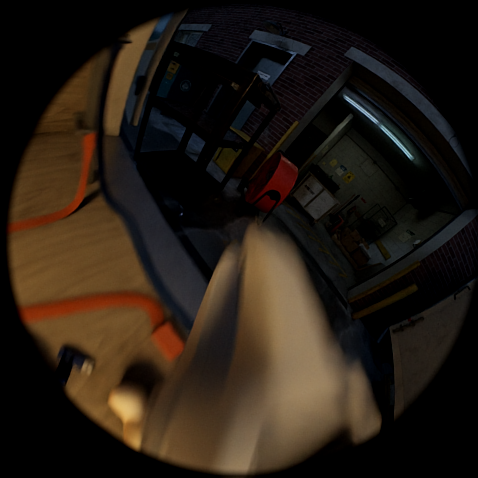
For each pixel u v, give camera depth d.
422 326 0.634
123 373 0.145
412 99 0.835
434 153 1.057
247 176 2.431
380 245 3.481
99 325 0.164
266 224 1.912
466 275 0.880
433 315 0.611
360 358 1.368
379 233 3.970
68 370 0.094
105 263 0.222
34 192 0.167
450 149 0.779
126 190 0.335
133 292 0.228
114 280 0.218
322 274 2.016
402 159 2.854
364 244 3.484
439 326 0.507
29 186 0.161
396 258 2.532
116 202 0.290
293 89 1.585
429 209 2.447
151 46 0.318
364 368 1.291
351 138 4.263
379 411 0.920
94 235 0.232
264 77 1.900
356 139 4.192
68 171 0.247
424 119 0.873
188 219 1.105
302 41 1.191
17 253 0.112
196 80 2.150
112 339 0.165
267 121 1.032
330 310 1.602
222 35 1.668
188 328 0.244
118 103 0.336
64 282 0.158
